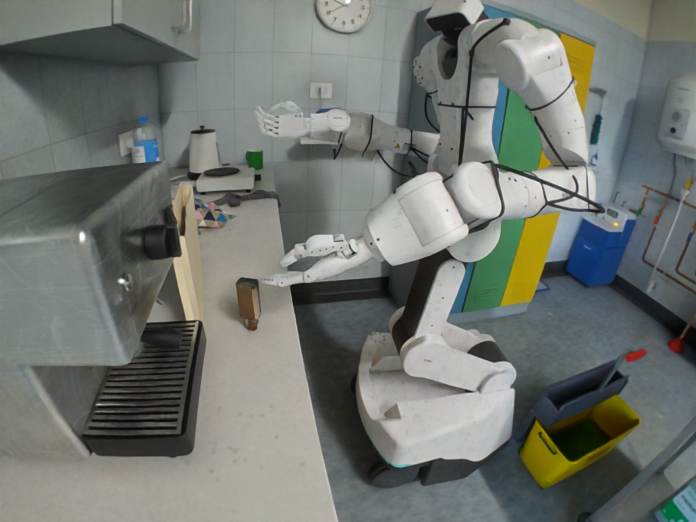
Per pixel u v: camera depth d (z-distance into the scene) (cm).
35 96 53.5
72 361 22.5
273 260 78.8
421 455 96.1
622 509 79.6
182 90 148.7
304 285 220.8
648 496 81.5
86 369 32.3
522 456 118.3
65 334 21.3
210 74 148.9
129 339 24.5
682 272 194.3
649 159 214.7
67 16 38.9
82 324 21.3
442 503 104.1
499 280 194.5
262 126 90.0
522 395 152.1
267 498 30.5
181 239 45.5
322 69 161.8
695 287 183.4
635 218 231.8
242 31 142.7
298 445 37.1
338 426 135.6
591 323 207.8
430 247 41.4
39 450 26.3
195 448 34.7
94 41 51.4
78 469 28.5
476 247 82.2
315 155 183.2
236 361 48.9
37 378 23.1
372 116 94.5
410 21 158.5
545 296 239.2
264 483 32.0
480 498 105.0
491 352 115.2
